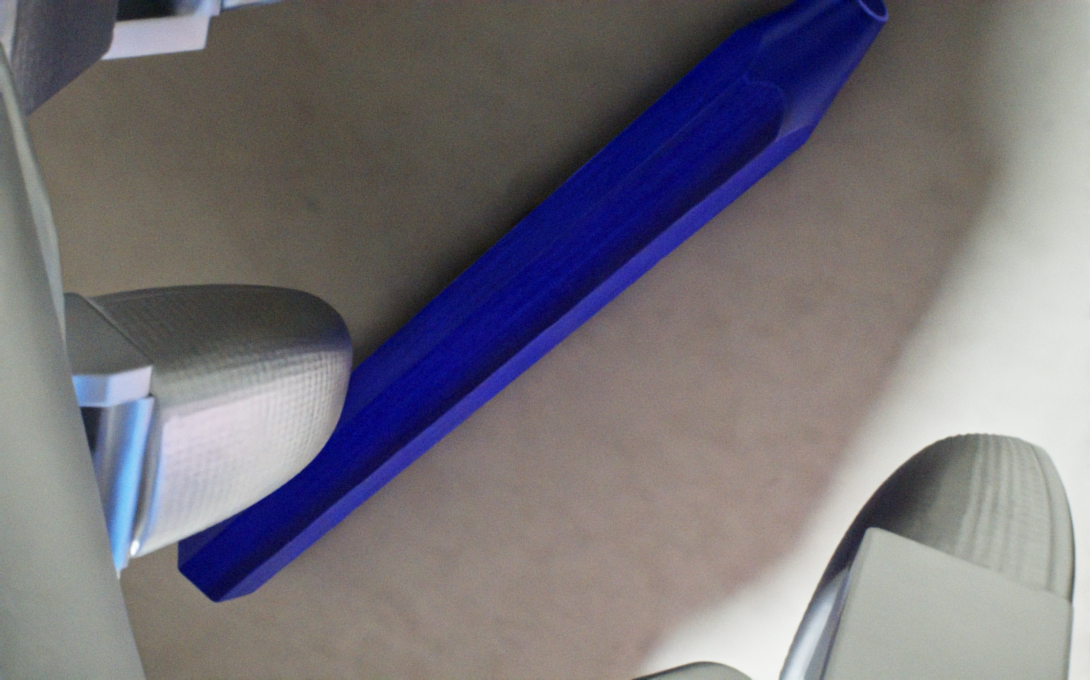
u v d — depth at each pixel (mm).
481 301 208
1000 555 121
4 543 62
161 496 175
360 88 211
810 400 215
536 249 202
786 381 214
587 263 200
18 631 61
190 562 243
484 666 253
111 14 134
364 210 220
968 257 199
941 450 137
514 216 214
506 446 232
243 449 181
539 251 202
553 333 209
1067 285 197
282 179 221
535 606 245
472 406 220
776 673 238
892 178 197
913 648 108
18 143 83
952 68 189
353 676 262
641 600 238
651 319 216
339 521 238
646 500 230
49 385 69
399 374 216
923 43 188
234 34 213
